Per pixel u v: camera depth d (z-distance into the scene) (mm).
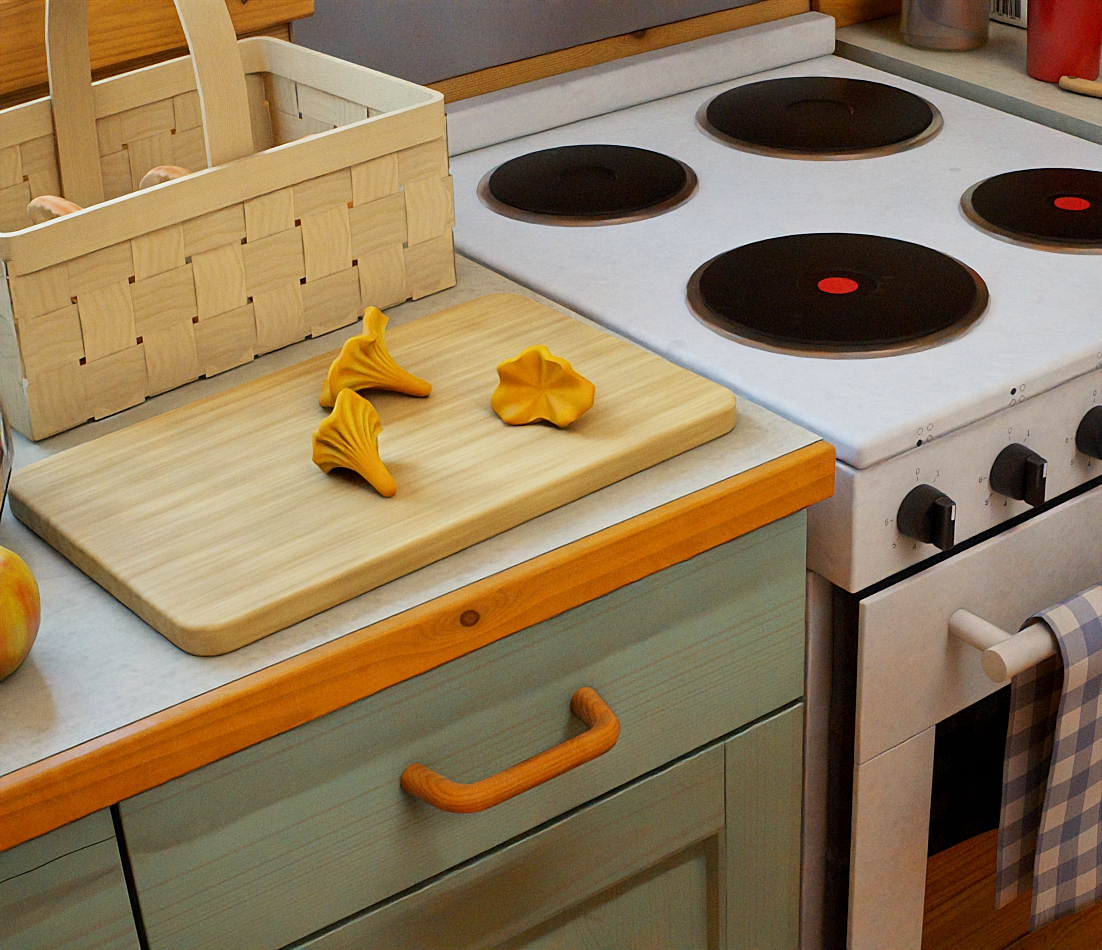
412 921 1133
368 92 1379
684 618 1184
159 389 1246
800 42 1813
